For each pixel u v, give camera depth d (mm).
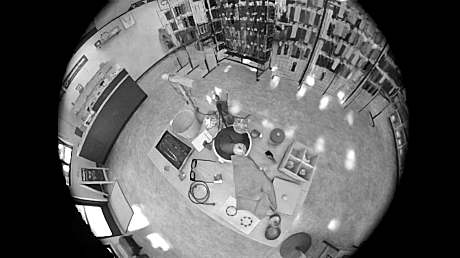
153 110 2045
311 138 1367
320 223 747
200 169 632
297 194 464
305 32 962
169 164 662
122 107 1766
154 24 2354
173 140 749
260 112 1684
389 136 872
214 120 435
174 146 717
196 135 752
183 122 799
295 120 1545
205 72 2437
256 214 462
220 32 1876
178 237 856
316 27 827
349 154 1103
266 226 421
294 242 684
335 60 1029
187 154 684
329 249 392
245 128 403
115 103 1549
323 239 587
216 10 1384
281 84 1960
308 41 1087
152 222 942
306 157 527
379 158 819
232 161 591
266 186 510
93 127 1101
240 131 409
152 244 717
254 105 1763
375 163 824
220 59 2704
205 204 512
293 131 1463
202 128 775
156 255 601
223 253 740
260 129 721
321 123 1455
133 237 703
